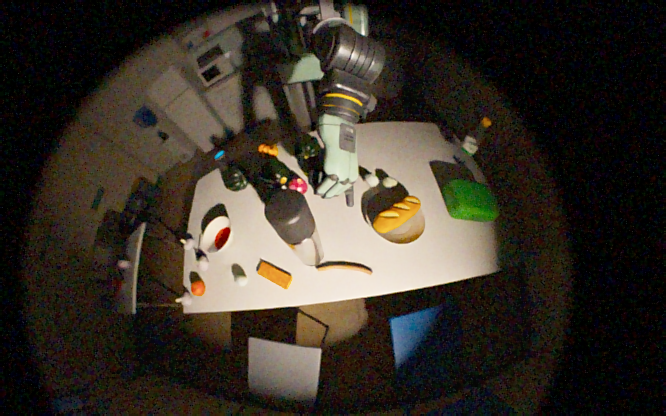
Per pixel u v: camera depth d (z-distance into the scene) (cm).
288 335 117.2
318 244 32.3
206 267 54.0
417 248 36.9
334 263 43.2
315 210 47.0
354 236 42.6
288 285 44.7
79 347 83.8
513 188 47.6
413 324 56.1
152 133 130.1
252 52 72.6
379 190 42.0
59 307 66.0
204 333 141.0
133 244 90.5
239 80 95.4
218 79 90.4
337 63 7.6
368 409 86.1
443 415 29.8
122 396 75.5
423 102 97.9
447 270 33.4
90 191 103.0
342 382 100.6
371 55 5.9
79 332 89.4
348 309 108.0
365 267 40.7
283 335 118.3
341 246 43.3
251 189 56.0
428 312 54.6
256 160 58.6
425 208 37.1
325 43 6.1
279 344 71.5
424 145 38.4
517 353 51.4
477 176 30.6
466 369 71.3
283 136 152.8
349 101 11.0
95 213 120.0
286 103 139.5
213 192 63.2
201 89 100.3
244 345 126.4
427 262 35.6
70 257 85.9
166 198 214.5
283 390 67.5
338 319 108.9
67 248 80.4
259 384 71.2
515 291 61.5
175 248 175.3
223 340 133.2
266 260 49.2
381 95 118.6
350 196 23.8
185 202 186.8
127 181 169.1
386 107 120.1
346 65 7.7
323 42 6.6
